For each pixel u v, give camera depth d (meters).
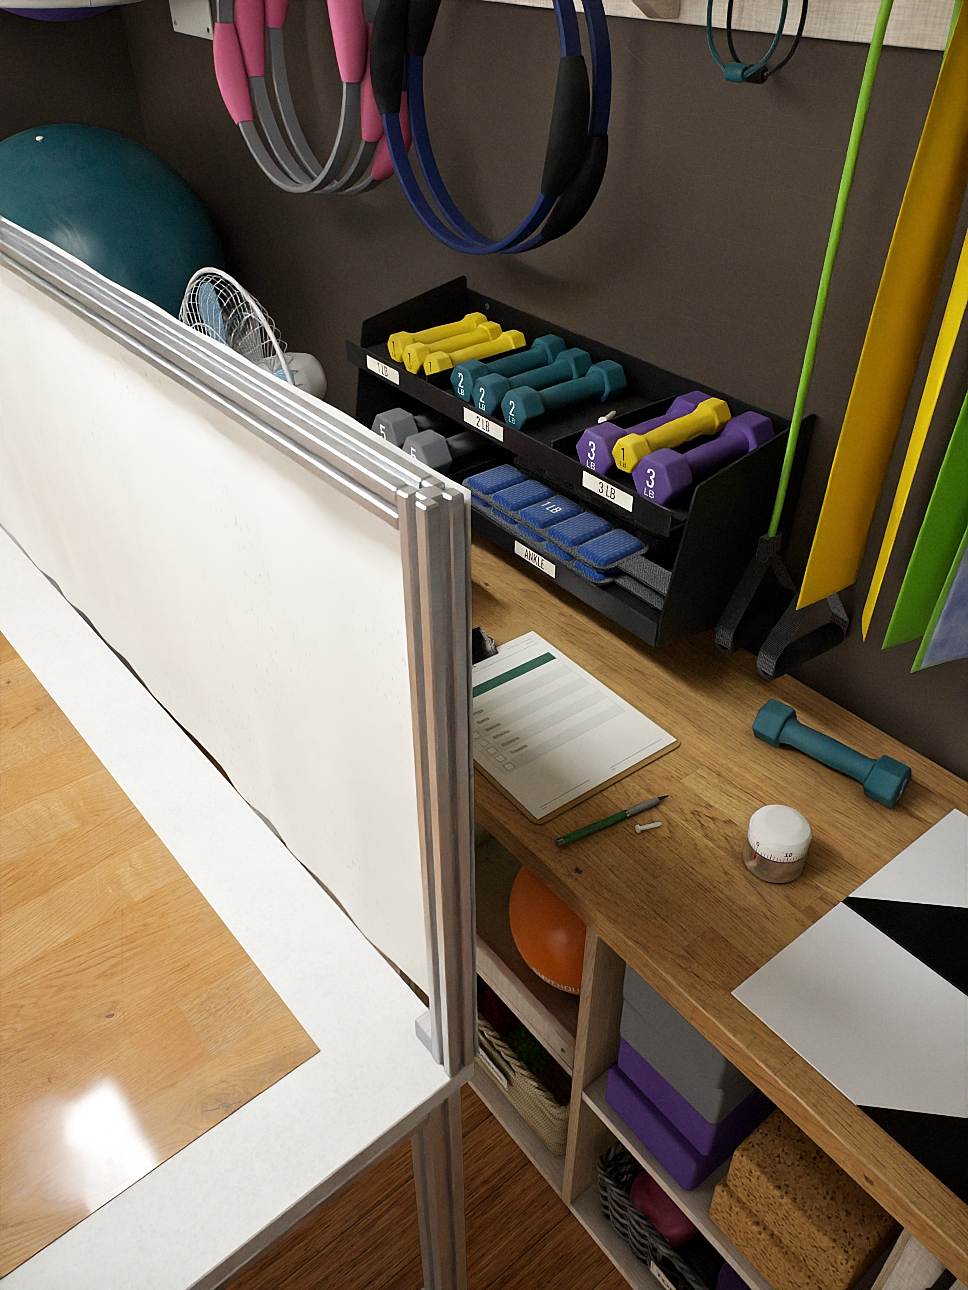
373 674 0.822
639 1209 1.426
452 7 1.356
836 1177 1.079
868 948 0.971
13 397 1.382
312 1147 0.915
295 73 1.711
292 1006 1.029
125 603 1.341
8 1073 0.973
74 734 1.358
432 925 0.844
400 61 1.319
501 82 1.336
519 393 1.244
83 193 1.773
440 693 0.672
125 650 1.472
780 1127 1.121
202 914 1.119
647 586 1.231
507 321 1.508
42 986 1.048
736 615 1.183
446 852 0.770
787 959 0.961
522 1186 1.629
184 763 1.314
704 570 1.151
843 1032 0.900
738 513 1.137
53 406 1.238
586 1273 1.530
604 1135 1.461
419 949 1.000
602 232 1.294
